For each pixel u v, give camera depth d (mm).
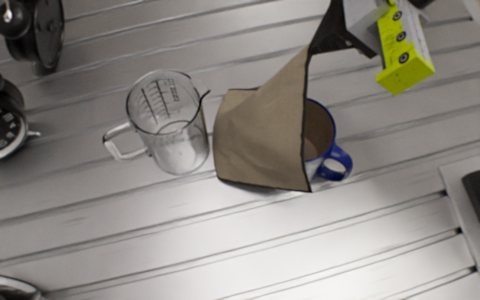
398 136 536
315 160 418
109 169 519
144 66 581
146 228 494
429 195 513
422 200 513
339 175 481
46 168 519
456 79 585
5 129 488
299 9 623
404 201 501
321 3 628
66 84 571
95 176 515
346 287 460
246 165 467
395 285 460
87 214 495
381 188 508
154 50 596
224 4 627
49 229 487
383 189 507
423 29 610
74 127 543
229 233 486
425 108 553
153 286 461
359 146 531
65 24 616
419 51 234
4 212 495
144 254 476
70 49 596
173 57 587
